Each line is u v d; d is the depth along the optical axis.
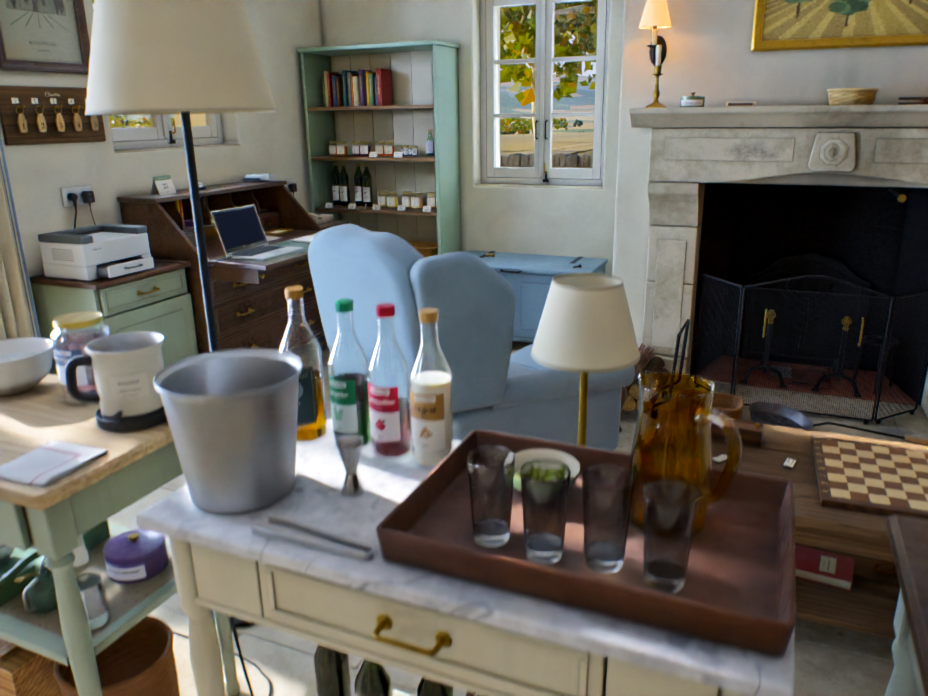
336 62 4.884
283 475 1.114
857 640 1.934
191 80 1.546
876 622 1.792
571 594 0.859
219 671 1.199
